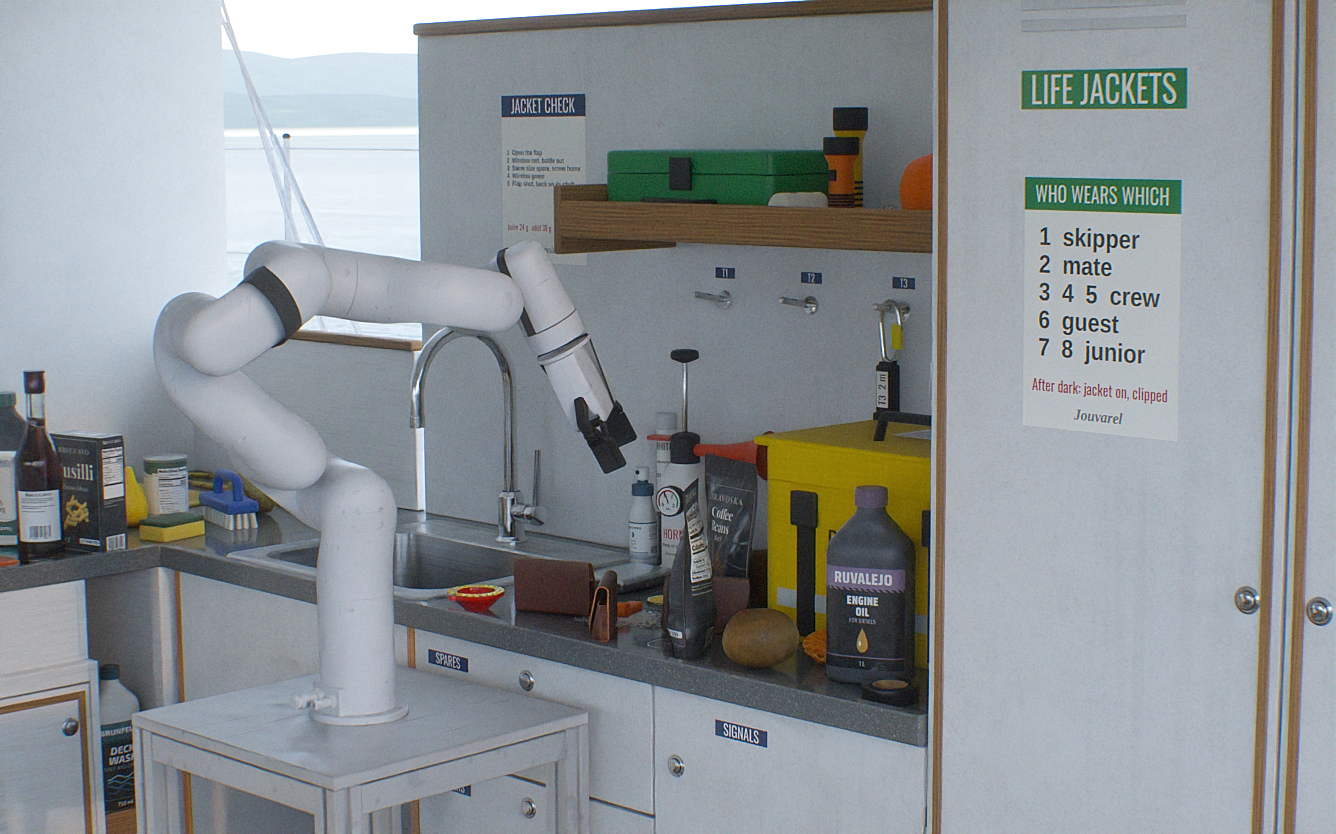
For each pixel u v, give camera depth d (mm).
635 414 3568
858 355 3236
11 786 3392
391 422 4006
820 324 3282
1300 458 2162
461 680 3029
